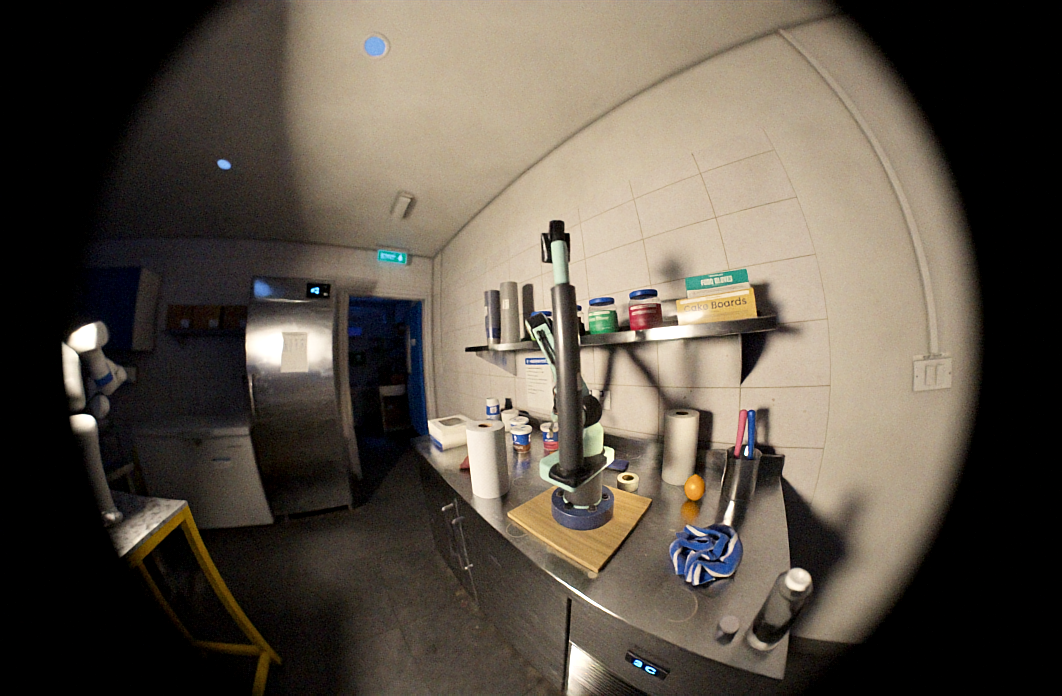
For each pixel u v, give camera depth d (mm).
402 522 1389
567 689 263
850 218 268
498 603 532
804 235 397
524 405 1404
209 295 1074
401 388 3382
